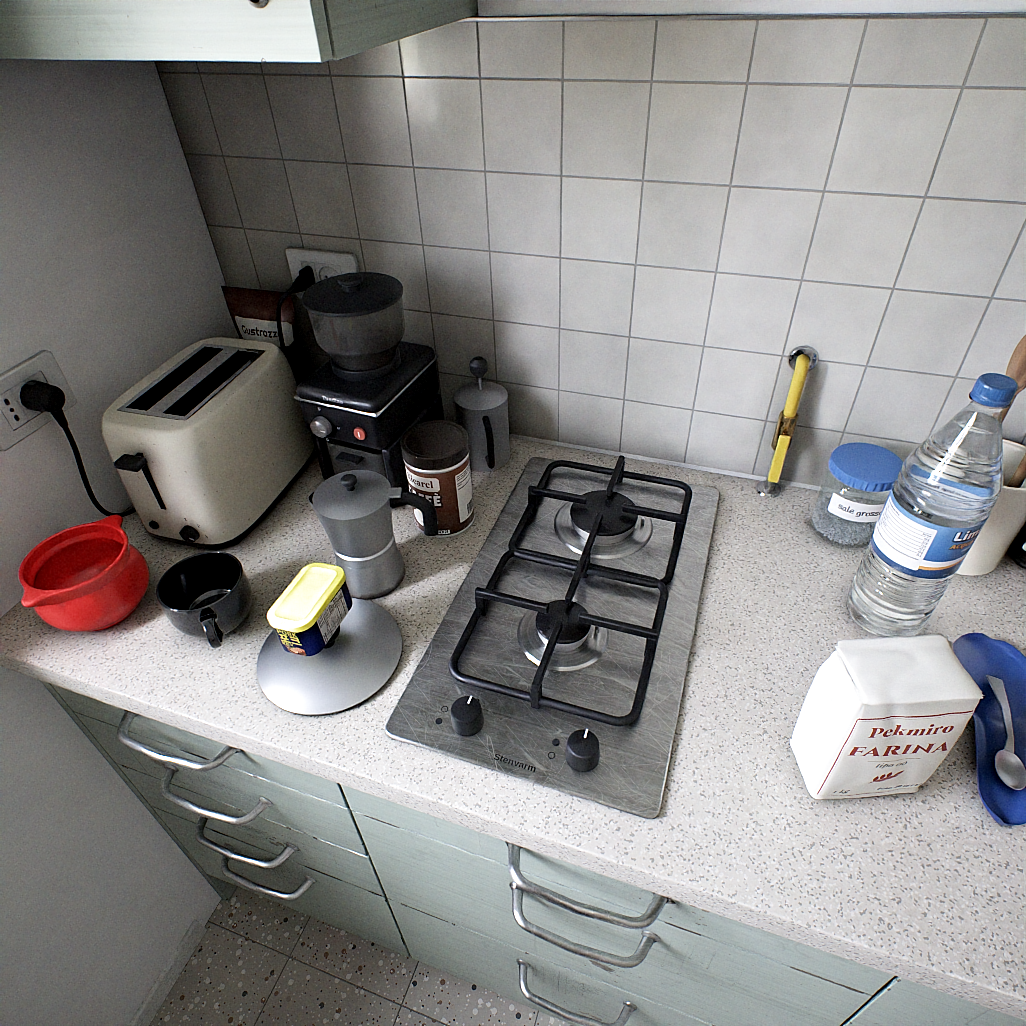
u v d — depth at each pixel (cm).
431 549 92.5
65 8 57.0
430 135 85.3
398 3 60.8
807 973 70.0
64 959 107.3
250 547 94.1
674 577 86.1
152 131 93.3
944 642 58.3
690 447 101.6
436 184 89.1
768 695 73.4
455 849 81.0
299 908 127.0
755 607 82.7
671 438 101.7
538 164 83.2
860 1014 72.0
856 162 72.2
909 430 88.8
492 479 103.4
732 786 66.0
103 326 92.0
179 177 99.0
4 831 92.7
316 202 96.6
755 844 61.8
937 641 58.3
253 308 107.1
